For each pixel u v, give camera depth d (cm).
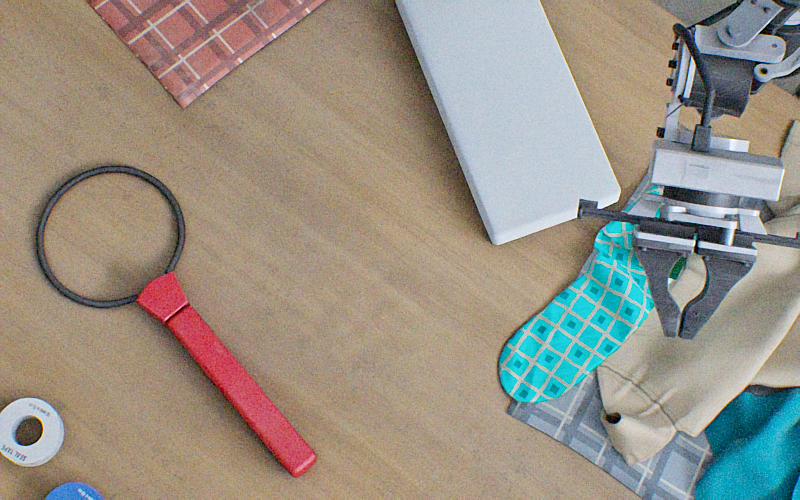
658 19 139.4
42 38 138.1
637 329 130.0
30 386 128.3
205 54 137.4
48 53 137.6
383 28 138.8
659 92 137.2
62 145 134.9
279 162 134.7
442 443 127.2
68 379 128.5
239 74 137.2
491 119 133.1
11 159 134.5
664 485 126.2
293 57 137.8
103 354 129.2
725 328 128.7
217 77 136.8
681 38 111.6
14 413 126.1
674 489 126.1
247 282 131.3
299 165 134.6
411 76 137.4
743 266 112.5
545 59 134.9
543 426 127.6
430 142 135.4
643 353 129.4
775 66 109.0
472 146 132.3
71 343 129.5
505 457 126.9
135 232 132.6
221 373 126.6
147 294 128.6
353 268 131.8
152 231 132.6
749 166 105.6
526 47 135.3
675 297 130.9
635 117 136.4
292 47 138.1
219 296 130.9
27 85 136.6
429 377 128.9
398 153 135.1
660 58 138.2
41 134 135.2
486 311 130.8
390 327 130.2
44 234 132.4
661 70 137.8
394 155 135.0
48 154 134.7
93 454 126.6
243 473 126.3
